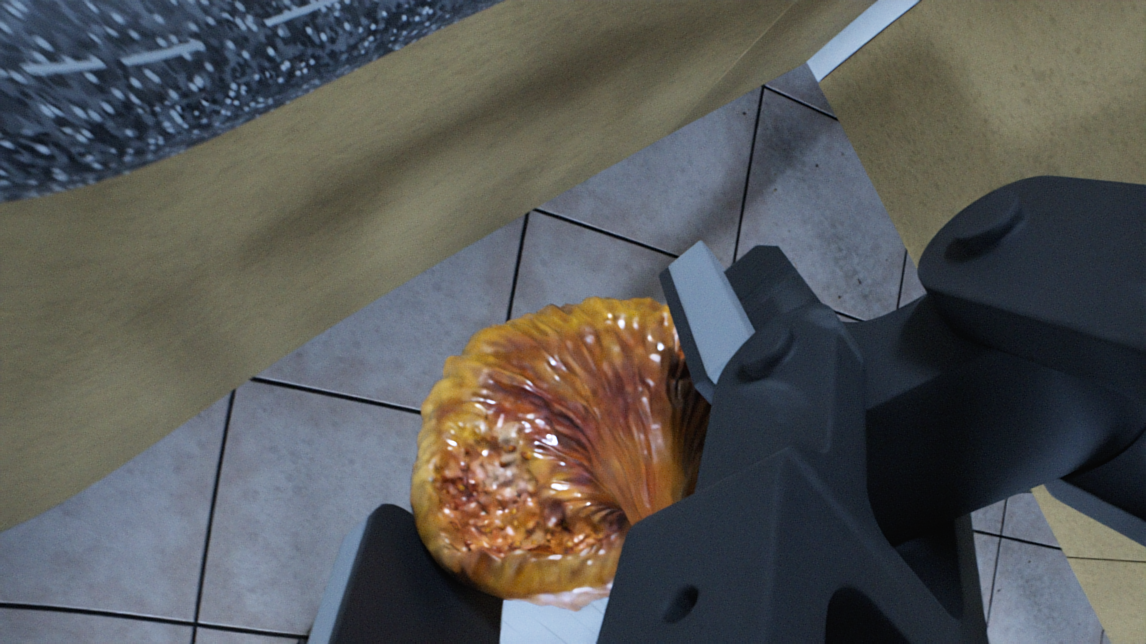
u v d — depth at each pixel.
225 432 0.966
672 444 0.105
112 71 0.230
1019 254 0.055
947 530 0.072
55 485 0.657
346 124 0.391
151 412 0.645
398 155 0.485
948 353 0.062
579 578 0.107
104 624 0.910
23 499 0.644
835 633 0.053
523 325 0.116
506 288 1.113
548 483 0.108
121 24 0.230
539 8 0.403
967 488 0.069
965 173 0.999
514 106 0.536
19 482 0.596
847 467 0.055
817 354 0.063
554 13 0.422
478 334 0.116
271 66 0.251
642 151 1.191
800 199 1.316
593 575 0.108
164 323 0.478
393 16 0.268
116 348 0.462
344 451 1.031
